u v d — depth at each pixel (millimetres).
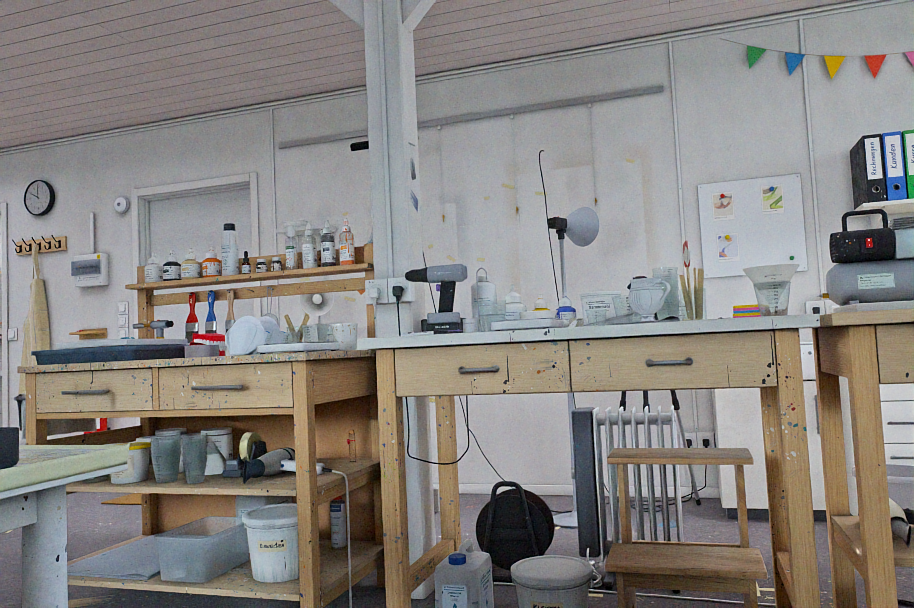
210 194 4860
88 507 4252
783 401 1710
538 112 4098
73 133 5083
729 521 3232
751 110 3744
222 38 3693
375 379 2572
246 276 2700
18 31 3511
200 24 3529
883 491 1637
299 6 3395
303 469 2076
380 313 2503
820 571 2500
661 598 2313
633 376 1822
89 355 2359
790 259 3639
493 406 4102
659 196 3869
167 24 3513
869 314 1627
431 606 2340
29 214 5250
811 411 3133
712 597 2300
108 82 4198
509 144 4143
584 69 4027
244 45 3788
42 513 890
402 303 2479
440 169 4268
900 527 1736
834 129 3618
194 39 3690
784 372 1712
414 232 2541
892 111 3542
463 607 2049
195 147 4822
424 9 2597
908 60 3530
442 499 2460
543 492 3982
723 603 2244
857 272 2018
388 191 2506
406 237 2486
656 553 1963
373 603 2393
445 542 2399
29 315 5115
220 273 2814
